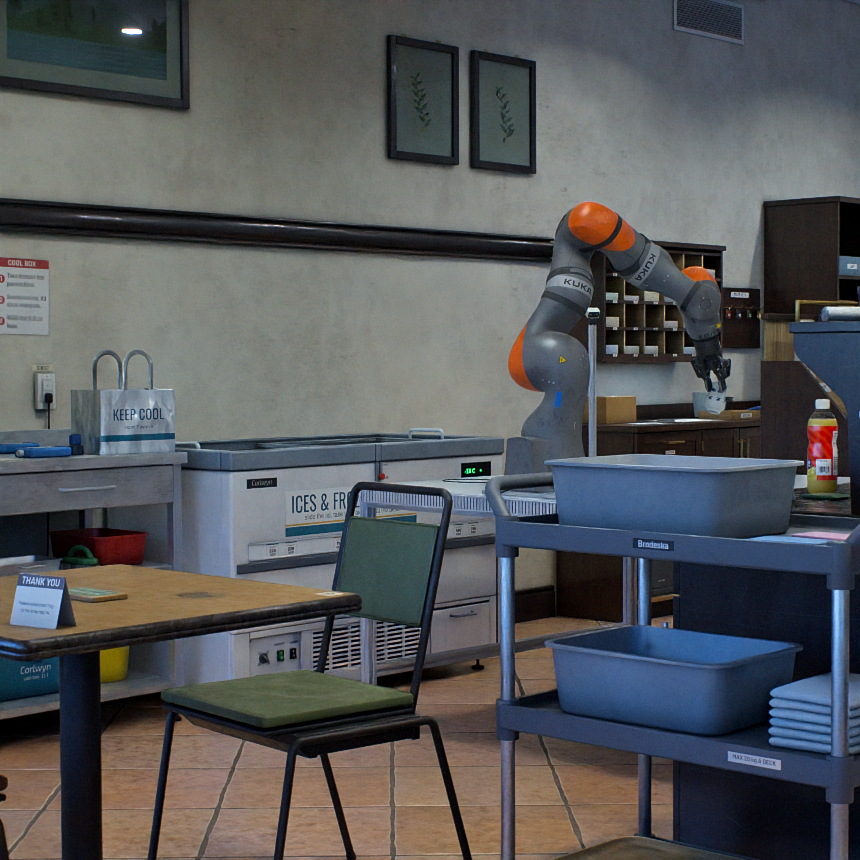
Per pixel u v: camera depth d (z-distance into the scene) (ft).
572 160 26.162
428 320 24.004
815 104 31.015
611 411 25.795
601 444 25.470
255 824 14.477
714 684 9.982
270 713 11.339
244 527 18.627
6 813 14.868
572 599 25.933
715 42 28.754
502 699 10.652
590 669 10.525
